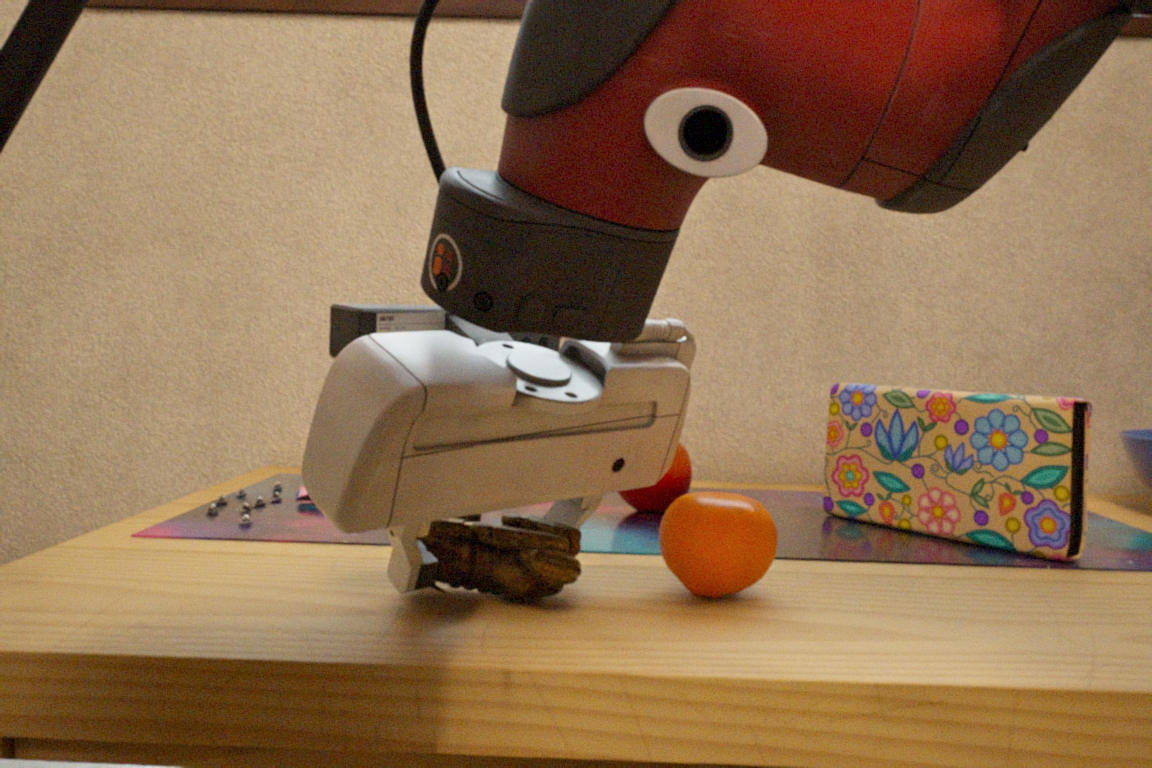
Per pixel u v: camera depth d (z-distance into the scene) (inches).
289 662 15.09
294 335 36.56
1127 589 21.40
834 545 24.84
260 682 15.10
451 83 36.06
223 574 20.23
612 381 17.98
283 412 36.70
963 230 36.01
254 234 36.42
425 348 16.11
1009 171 35.89
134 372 36.72
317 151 36.24
